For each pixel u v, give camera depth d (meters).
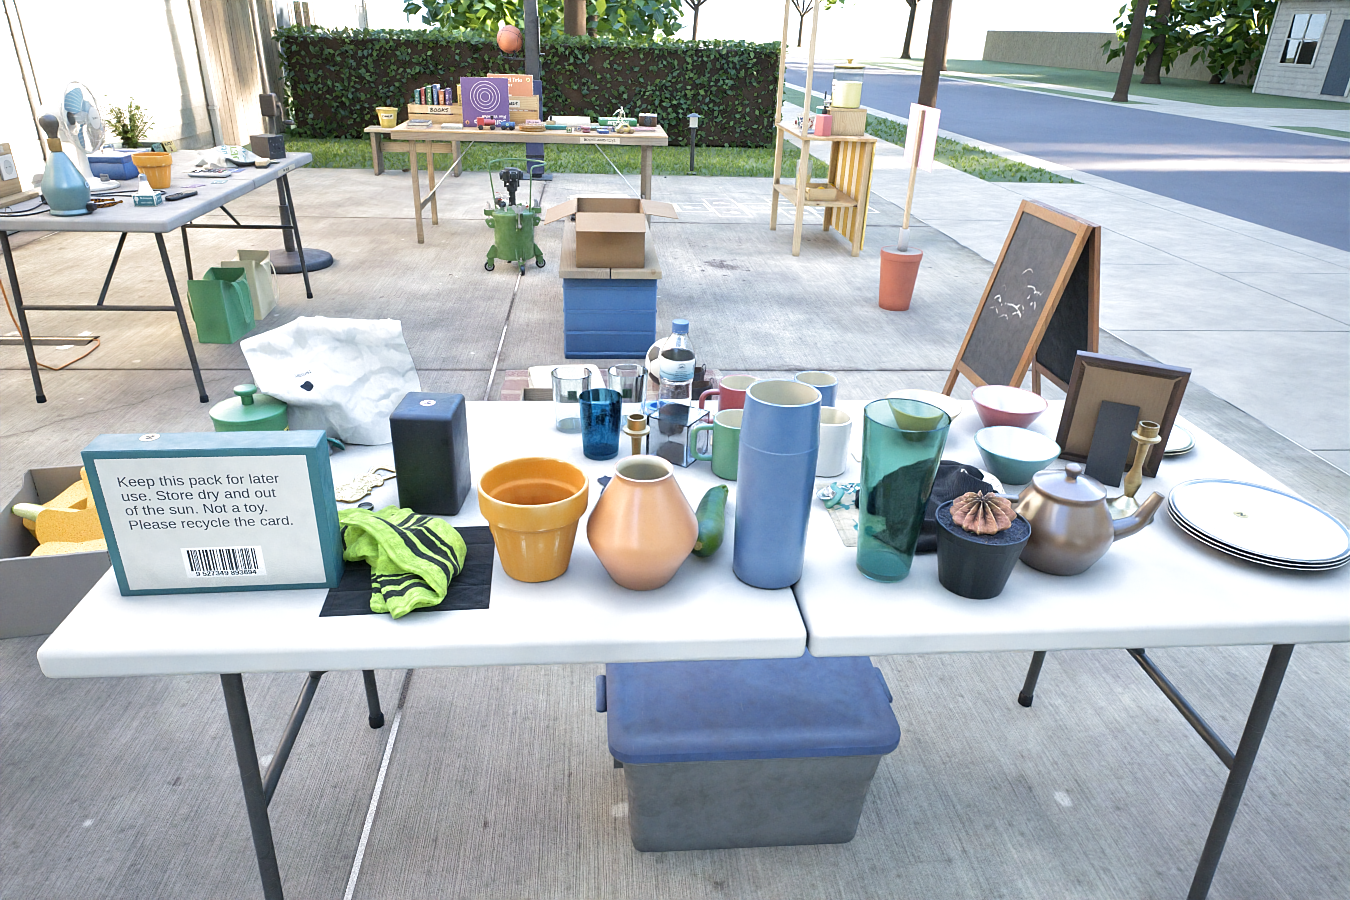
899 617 1.115
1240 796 1.389
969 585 1.144
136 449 1.024
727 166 9.740
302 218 6.709
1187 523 1.311
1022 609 1.139
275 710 1.975
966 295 5.323
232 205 7.070
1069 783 1.856
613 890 1.592
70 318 4.396
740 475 1.120
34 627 2.171
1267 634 1.144
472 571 1.176
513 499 1.200
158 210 3.209
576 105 11.154
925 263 6.034
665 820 1.621
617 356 4.110
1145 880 1.647
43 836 1.657
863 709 1.630
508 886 1.593
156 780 1.786
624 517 1.090
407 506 1.298
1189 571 1.234
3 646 2.142
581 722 1.972
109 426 3.282
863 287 5.414
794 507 1.106
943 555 1.156
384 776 1.817
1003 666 2.194
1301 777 1.892
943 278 5.677
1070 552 1.170
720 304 4.983
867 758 1.572
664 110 11.265
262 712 1.968
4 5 5.863
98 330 4.247
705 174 9.333
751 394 1.111
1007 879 1.639
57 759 1.827
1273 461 3.330
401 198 7.574
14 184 3.309
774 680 1.690
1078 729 2.002
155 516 1.060
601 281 3.950
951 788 1.833
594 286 3.955
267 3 10.705
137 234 6.065
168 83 7.650
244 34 9.984
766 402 1.054
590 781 1.819
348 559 1.148
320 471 1.064
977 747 1.941
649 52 10.957
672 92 11.180
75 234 6.007
